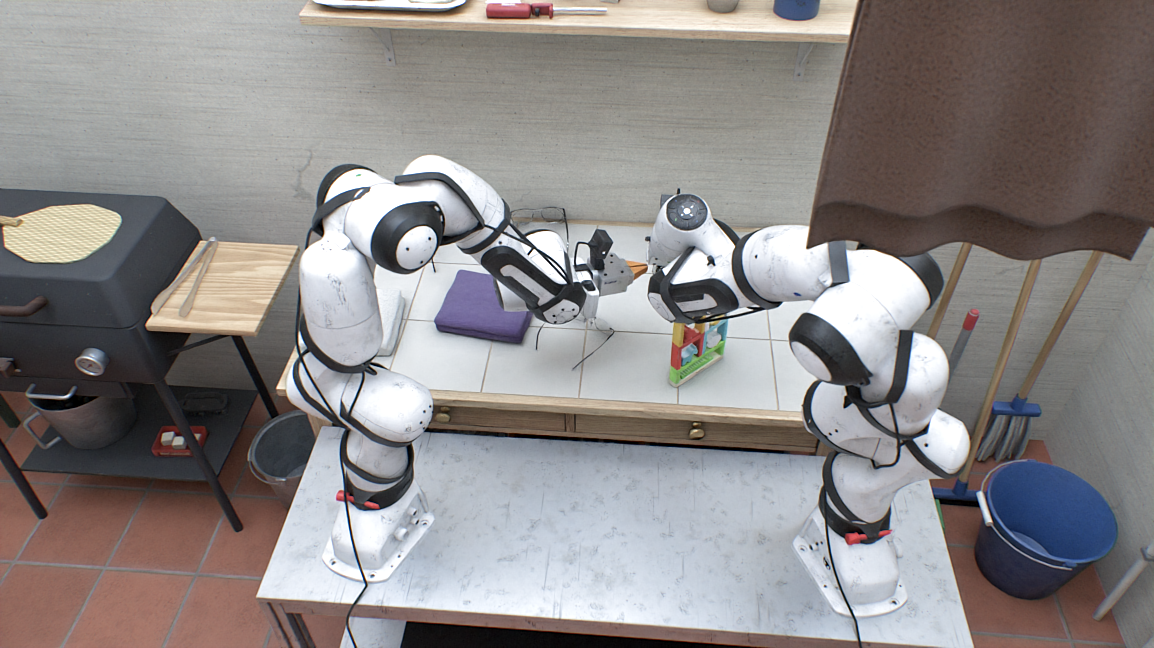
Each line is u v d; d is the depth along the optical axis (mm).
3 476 2516
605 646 1876
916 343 1107
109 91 2028
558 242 1559
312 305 1238
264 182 2173
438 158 1284
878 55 822
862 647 1476
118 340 1876
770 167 2021
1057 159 869
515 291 1445
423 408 1371
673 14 1643
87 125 2099
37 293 1820
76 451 2332
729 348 1828
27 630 2174
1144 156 886
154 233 1945
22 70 2009
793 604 1506
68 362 1941
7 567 2302
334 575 1549
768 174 2035
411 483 1564
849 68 824
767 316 1903
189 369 2702
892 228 981
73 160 2176
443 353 1819
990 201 938
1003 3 775
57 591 2250
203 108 2038
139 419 2412
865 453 1350
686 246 1467
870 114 868
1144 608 2071
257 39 1904
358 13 1648
